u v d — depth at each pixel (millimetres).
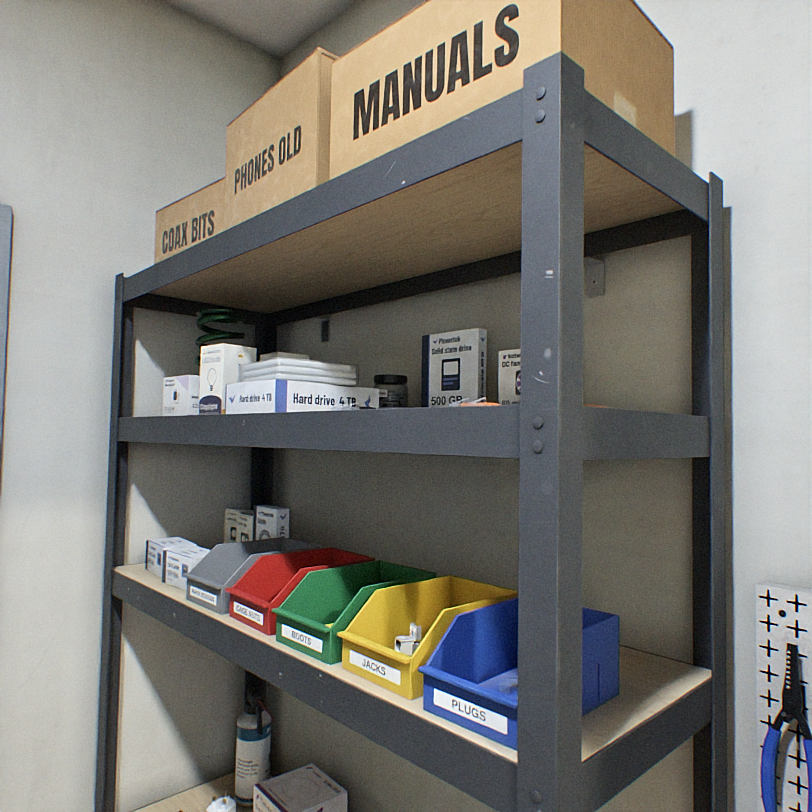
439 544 1007
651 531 755
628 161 537
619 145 527
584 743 498
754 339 681
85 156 1139
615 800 773
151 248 1219
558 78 461
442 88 599
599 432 493
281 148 822
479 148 518
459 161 534
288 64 1409
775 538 658
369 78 675
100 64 1160
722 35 720
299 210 712
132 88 1200
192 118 1283
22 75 1072
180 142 1264
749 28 699
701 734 672
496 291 945
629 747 516
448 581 758
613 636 590
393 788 1060
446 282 972
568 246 462
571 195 467
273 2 1244
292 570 892
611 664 587
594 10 552
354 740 1139
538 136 471
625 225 758
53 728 1083
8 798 1035
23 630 1055
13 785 1040
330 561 935
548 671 445
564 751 444
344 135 702
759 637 645
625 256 795
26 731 1055
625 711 559
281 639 725
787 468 652
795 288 654
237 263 962
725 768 652
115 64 1179
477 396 862
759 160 685
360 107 684
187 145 1274
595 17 553
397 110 642
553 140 461
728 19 716
